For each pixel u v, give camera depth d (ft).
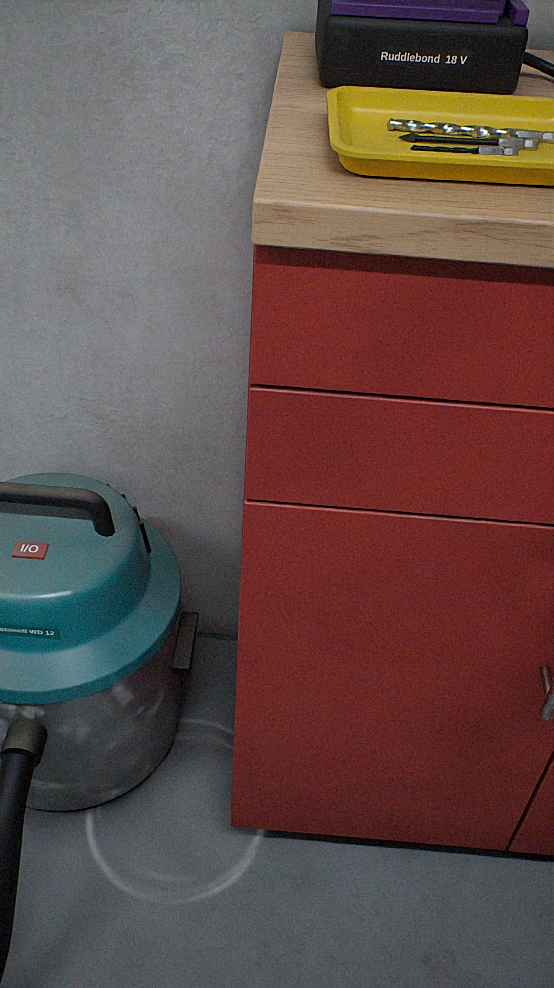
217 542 4.019
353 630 2.580
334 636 2.605
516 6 2.078
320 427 2.084
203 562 4.115
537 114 2.011
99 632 3.119
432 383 1.980
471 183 1.792
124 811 3.738
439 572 2.392
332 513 2.269
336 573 2.420
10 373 3.454
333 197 1.707
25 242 3.072
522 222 1.682
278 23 2.555
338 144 1.735
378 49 2.104
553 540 2.284
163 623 3.265
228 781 3.866
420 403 2.020
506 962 3.374
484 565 2.362
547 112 2.009
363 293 1.839
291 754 3.053
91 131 2.798
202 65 2.645
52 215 2.998
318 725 2.923
